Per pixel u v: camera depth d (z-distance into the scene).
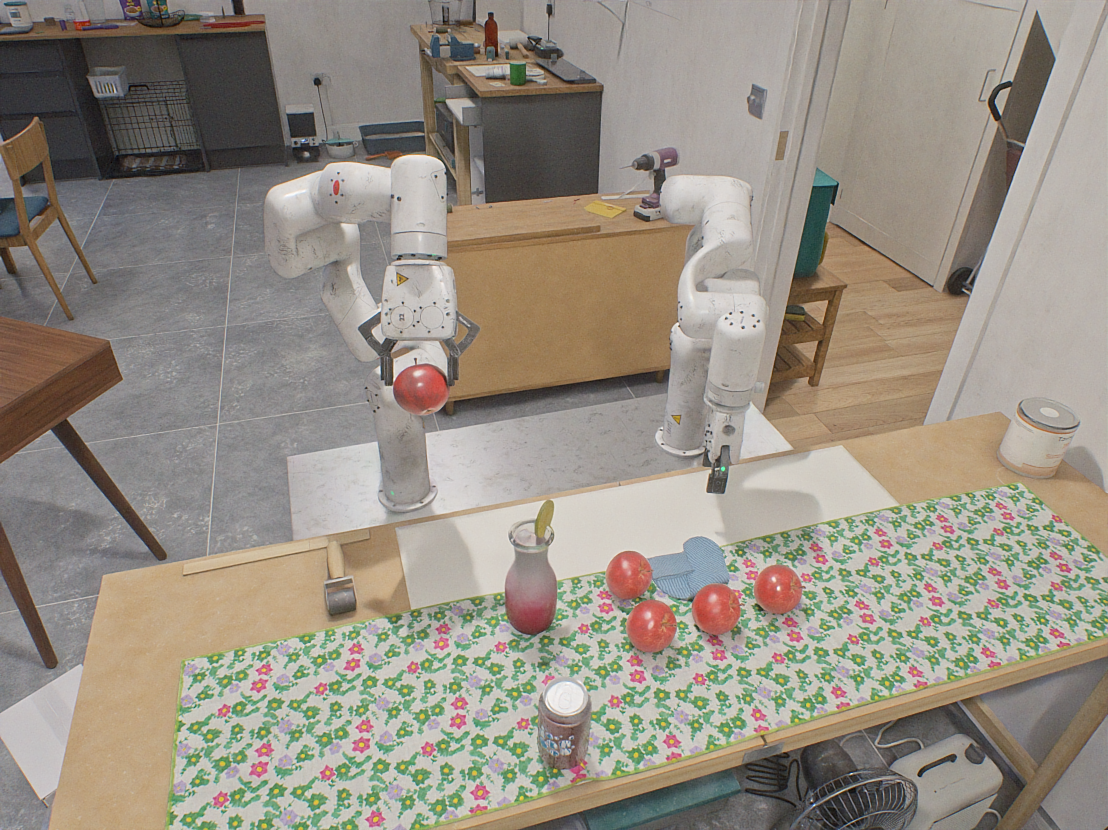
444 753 1.008
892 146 4.141
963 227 3.766
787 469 1.503
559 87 3.642
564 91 3.659
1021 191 1.573
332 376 3.221
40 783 1.570
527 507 1.401
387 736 1.027
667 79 3.051
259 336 3.480
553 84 3.678
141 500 2.579
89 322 3.559
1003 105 3.436
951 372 1.834
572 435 1.811
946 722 1.956
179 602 1.207
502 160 3.764
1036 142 1.522
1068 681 1.659
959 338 1.794
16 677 2.011
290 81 5.609
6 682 1.998
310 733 1.028
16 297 3.749
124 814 0.936
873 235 4.387
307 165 5.444
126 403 3.035
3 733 1.658
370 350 1.438
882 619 1.203
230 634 1.159
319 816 0.938
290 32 5.433
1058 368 1.569
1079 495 1.455
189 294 3.804
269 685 1.087
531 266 2.709
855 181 4.466
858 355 3.440
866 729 1.937
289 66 5.552
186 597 1.215
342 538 1.323
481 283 2.690
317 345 3.424
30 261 4.086
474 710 1.061
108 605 1.199
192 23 4.974
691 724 1.050
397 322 1.038
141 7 5.033
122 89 4.958
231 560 1.276
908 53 3.927
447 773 0.987
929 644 1.165
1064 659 1.160
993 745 1.901
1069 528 1.379
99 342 1.936
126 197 4.879
